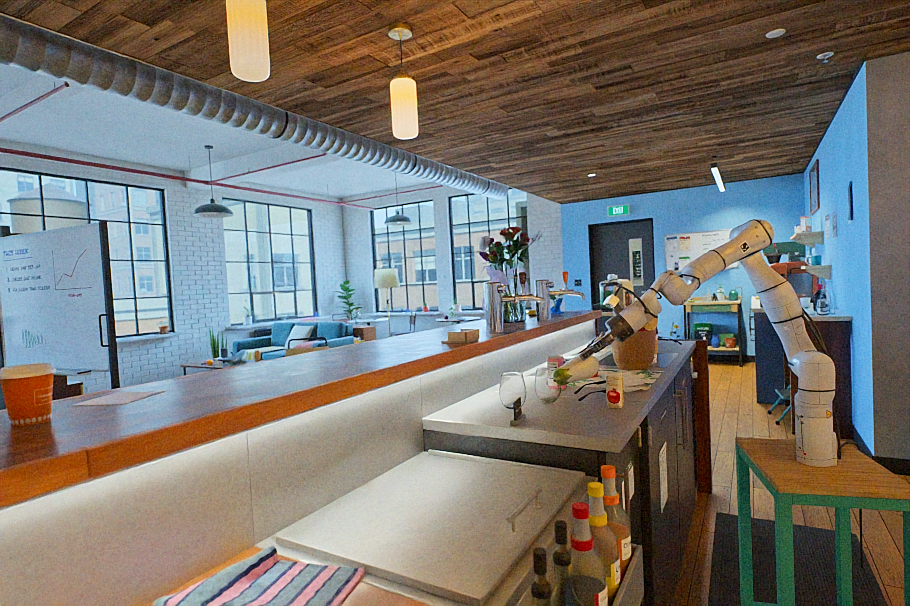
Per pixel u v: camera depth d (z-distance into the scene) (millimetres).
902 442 3044
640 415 1453
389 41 2510
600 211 7918
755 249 1456
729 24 2524
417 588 825
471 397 1754
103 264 3213
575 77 3087
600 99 3494
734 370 6482
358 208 10410
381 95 3208
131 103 4950
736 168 6118
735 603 1944
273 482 1041
